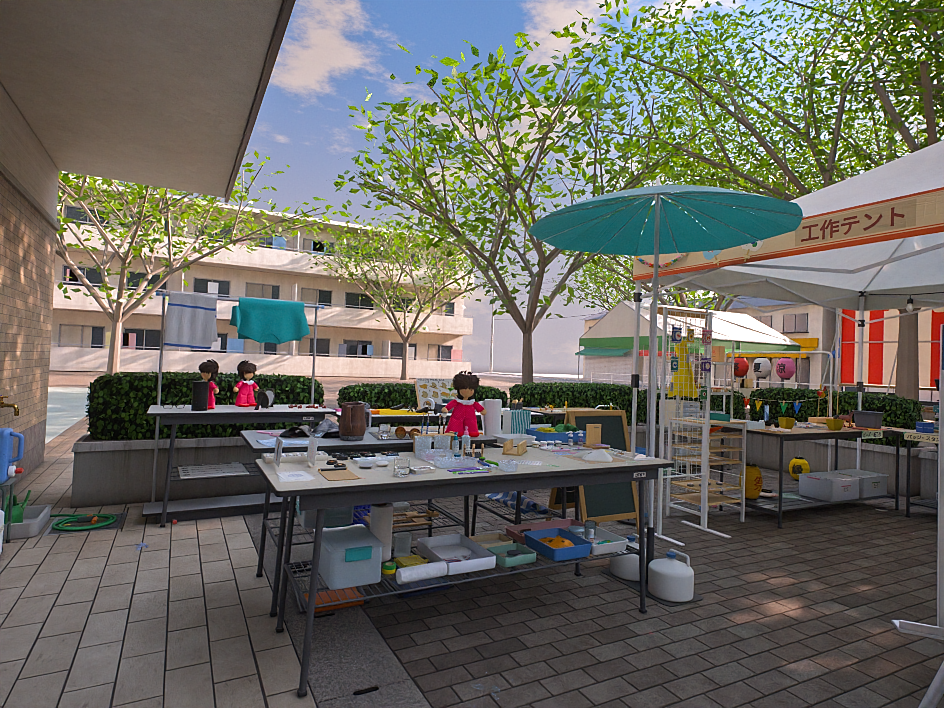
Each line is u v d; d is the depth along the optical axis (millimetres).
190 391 4367
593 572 3078
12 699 1823
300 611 2455
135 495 4144
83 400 12125
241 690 1894
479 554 2439
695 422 4128
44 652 2101
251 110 4009
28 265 4653
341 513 2781
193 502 3923
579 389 6160
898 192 2956
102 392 4101
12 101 4083
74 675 1959
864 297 5573
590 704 1885
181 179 5721
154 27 3070
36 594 2585
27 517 3660
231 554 3154
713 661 2197
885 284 5353
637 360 4149
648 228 3394
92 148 4956
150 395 4242
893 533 4130
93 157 5187
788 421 4405
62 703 1806
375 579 2113
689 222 3262
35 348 5008
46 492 4380
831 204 3350
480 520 3998
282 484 1875
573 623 2469
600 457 2568
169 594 2622
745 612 2656
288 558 2301
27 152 4507
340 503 1904
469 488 2138
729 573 3156
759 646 2336
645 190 2458
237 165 5073
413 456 2509
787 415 6505
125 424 4155
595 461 2557
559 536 2589
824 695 2007
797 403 6007
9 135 4041
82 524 3611
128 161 5250
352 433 2625
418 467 2172
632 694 1952
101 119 4323
